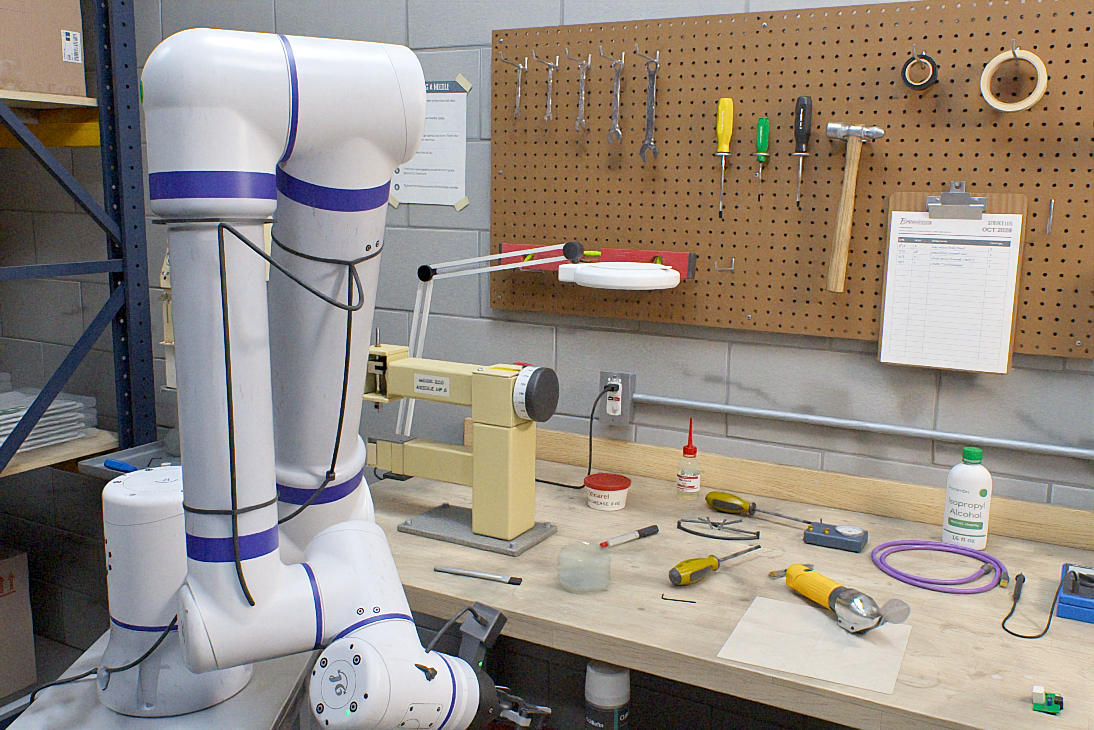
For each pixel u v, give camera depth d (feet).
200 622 3.477
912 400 6.243
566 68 6.949
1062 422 5.851
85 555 10.535
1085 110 5.489
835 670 4.306
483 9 7.292
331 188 3.619
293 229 3.724
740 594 5.100
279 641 3.610
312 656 4.786
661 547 5.745
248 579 3.529
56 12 8.228
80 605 10.706
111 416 10.001
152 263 9.375
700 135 6.558
